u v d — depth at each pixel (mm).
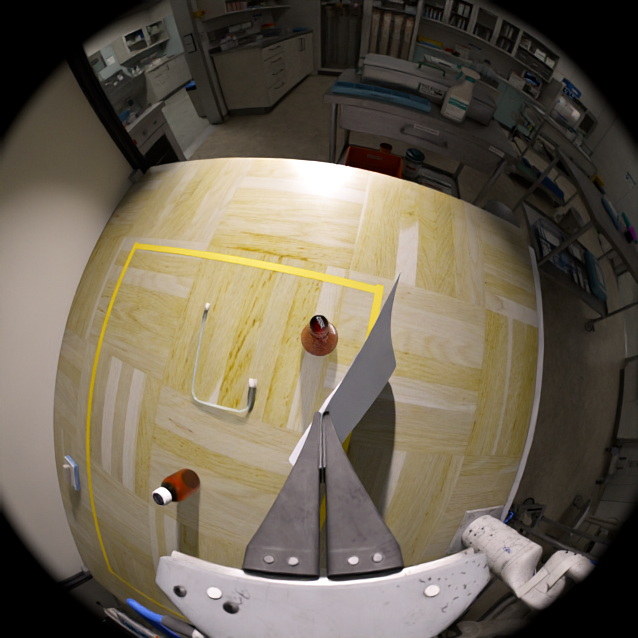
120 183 517
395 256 472
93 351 430
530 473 991
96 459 359
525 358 414
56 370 412
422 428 391
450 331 433
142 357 427
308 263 469
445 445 380
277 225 493
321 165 541
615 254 1282
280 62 1350
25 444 213
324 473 120
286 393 411
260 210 505
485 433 380
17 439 183
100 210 482
